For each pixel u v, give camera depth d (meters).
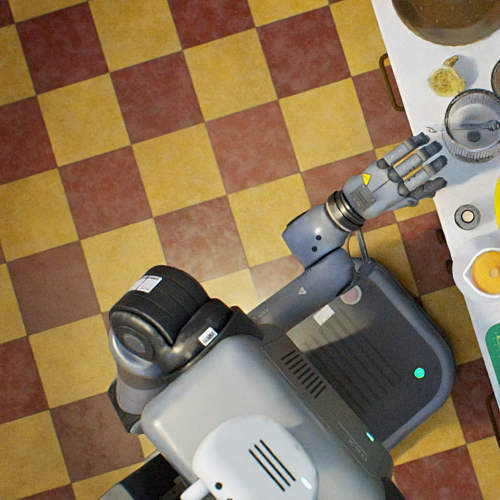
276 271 2.343
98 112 2.365
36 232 2.358
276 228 2.347
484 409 2.322
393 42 1.450
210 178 2.354
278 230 2.347
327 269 1.352
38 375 2.346
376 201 1.318
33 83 2.371
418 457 2.321
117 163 2.360
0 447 2.342
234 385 1.081
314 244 1.352
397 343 2.081
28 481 2.338
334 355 2.082
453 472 2.319
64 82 2.370
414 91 1.447
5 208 2.362
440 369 2.077
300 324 2.086
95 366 2.344
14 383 2.347
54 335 2.349
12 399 2.345
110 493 1.025
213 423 1.080
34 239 2.358
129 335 1.115
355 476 1.085
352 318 2.084
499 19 1.435
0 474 2.339
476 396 2.324
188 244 2.350
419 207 2.342
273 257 2.345
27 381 2.346
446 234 1.440
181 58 2.366
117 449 2.336
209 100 2.361
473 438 2.320
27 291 2.353
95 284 2.351
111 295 2.349
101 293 2.350
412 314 2.086
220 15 2.368
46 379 2.345
